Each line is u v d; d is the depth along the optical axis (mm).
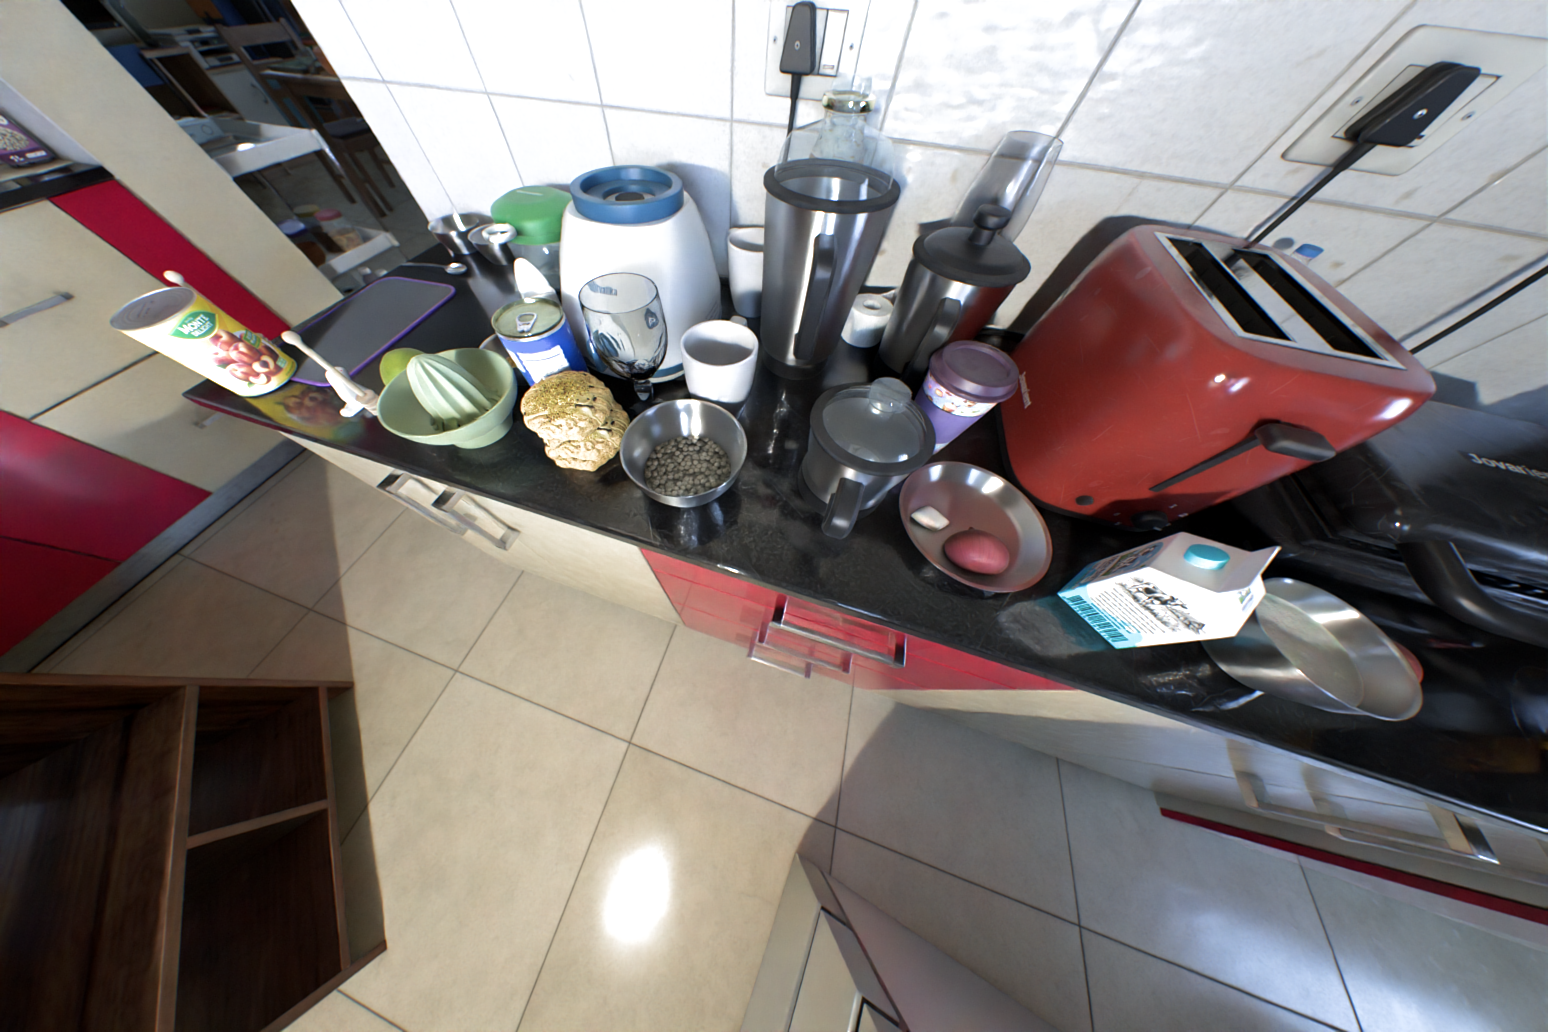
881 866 830
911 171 435
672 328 398
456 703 986
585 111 486
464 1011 703
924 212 464
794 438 420
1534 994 735
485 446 402
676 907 787
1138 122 350
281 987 650
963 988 629
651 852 834
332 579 1164
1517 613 233
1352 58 286
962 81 364
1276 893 816
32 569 936
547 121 509
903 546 347
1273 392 222
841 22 352
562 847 835
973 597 321
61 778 603
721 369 333
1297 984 742
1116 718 413
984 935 774
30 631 958
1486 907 452
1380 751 264
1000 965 751
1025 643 301
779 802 888
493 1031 690
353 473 627
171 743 633
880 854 841
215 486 1211
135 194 928
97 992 482
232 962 664
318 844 754
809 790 902
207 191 1023
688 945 757
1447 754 264
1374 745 266
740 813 876
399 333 507
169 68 2602
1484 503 260
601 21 409
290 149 1203
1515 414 436
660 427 381
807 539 349
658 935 764
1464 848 295
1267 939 777
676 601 693
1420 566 260
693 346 379
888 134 414
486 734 949
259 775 813
